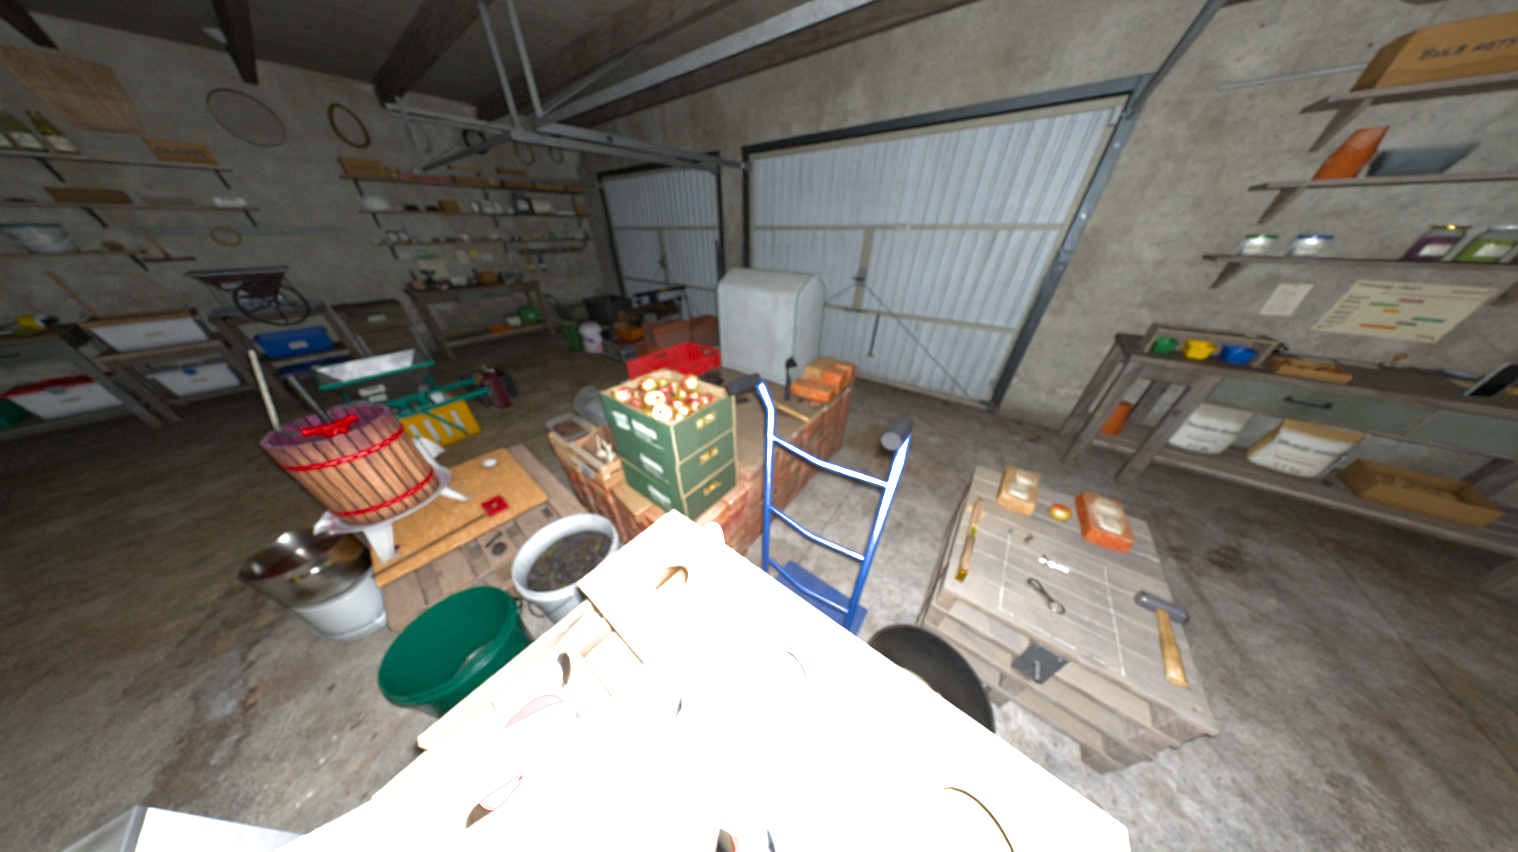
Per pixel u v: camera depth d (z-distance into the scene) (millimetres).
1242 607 1393
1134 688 795
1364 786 948
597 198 4877
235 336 2885
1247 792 939
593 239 5192
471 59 2826
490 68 2989
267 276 2918
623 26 2226
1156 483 2065
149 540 1717
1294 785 950
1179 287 1938
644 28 2140
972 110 2141
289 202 3154
